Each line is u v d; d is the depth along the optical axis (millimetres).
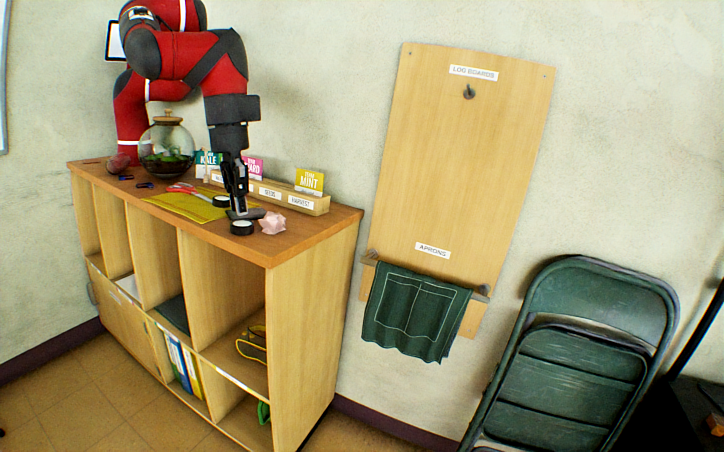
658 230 592
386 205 831
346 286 921
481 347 859
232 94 463
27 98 651
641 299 615
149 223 791
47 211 847
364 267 912
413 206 803
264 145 952
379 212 845
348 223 788
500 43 627
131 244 747
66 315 986
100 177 742
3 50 492
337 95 814
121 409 863
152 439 808
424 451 1038
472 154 711
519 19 592
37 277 836
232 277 829
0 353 662
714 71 432
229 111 469
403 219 824
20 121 652
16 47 539
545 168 670
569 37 562
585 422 657
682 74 473
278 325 591
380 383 1049
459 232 776
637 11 475
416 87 714
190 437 876
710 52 422
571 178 652
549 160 662
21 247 754
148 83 818
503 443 714
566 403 674
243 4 839
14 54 543
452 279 818
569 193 663
